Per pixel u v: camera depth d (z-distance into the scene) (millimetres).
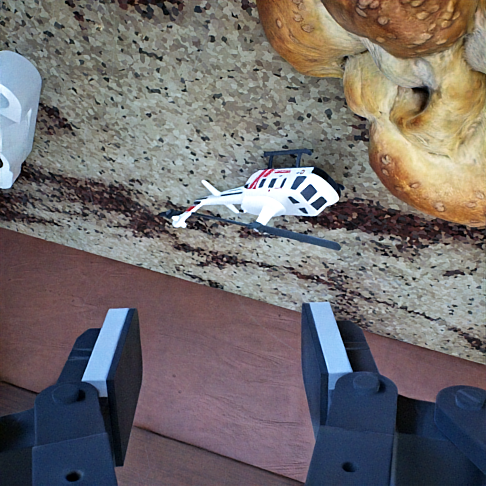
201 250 393
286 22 189
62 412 122
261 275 394
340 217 322
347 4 148
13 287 437
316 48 192
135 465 365
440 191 205
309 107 269
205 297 429
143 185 357
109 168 354
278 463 368
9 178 360
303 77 257
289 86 264
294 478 363
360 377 128
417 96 193
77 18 272
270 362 402
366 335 411
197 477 360
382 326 396
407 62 171
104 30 272
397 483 126
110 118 319
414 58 169
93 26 272
